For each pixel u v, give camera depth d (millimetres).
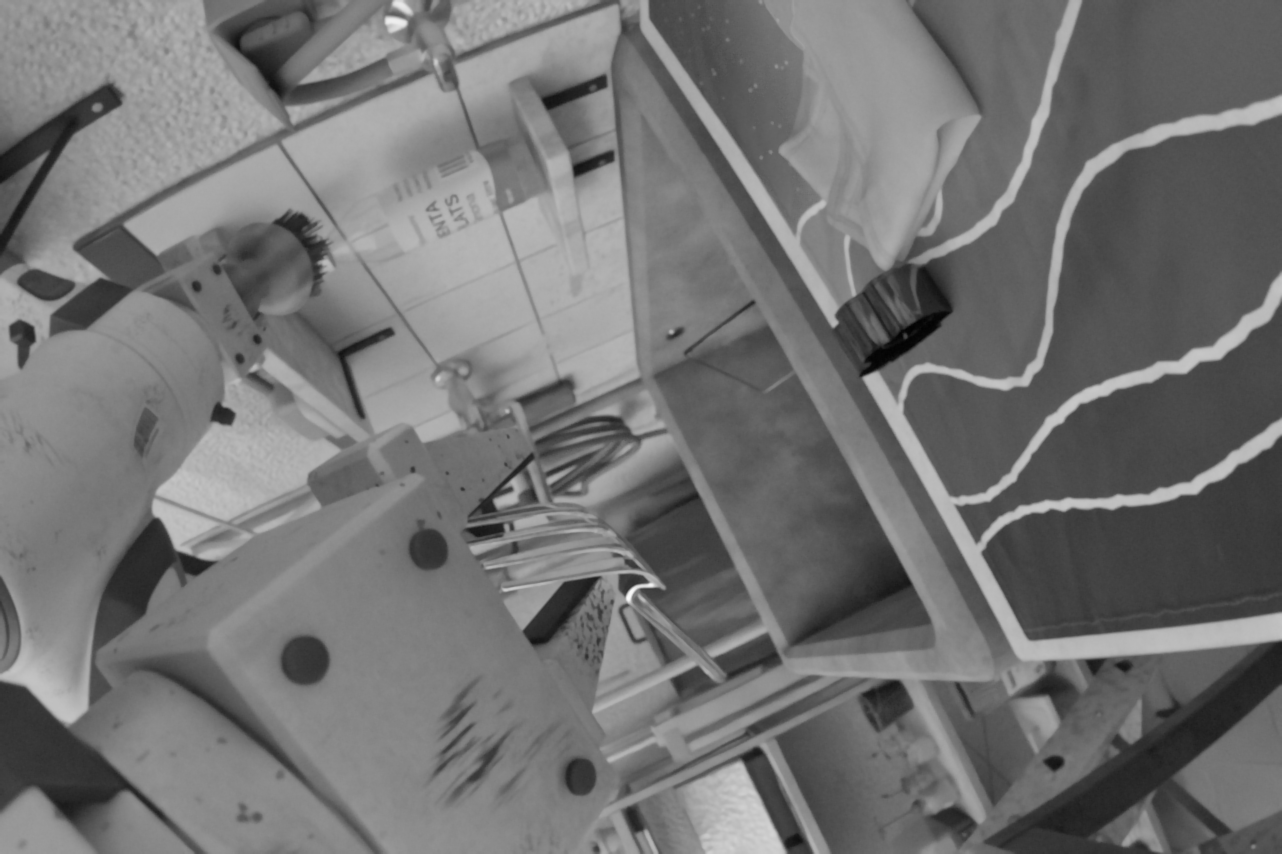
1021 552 344
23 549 213
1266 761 1214
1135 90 174
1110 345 230
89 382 270
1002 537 356
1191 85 155
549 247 866
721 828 1924
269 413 931
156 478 305
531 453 165
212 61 464
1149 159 181
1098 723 1145
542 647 153
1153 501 238
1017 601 366
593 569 160
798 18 302
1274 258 153
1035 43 200
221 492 1058
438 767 98
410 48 490
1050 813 521
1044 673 1706
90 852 56
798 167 353
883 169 273
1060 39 190
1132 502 250
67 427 246
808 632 1118
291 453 1054
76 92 421
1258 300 164
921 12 243
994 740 1976
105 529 256
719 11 395
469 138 645
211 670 82
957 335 321
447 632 105
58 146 427
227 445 951
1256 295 164
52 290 309
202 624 86
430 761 97
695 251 926
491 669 110
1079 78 191
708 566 1709
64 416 247
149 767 76
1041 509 312
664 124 565
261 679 82
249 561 113
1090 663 1826
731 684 2006
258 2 404
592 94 662
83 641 265
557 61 606
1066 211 223
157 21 412
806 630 1119
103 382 276
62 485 234
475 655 108
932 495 419
